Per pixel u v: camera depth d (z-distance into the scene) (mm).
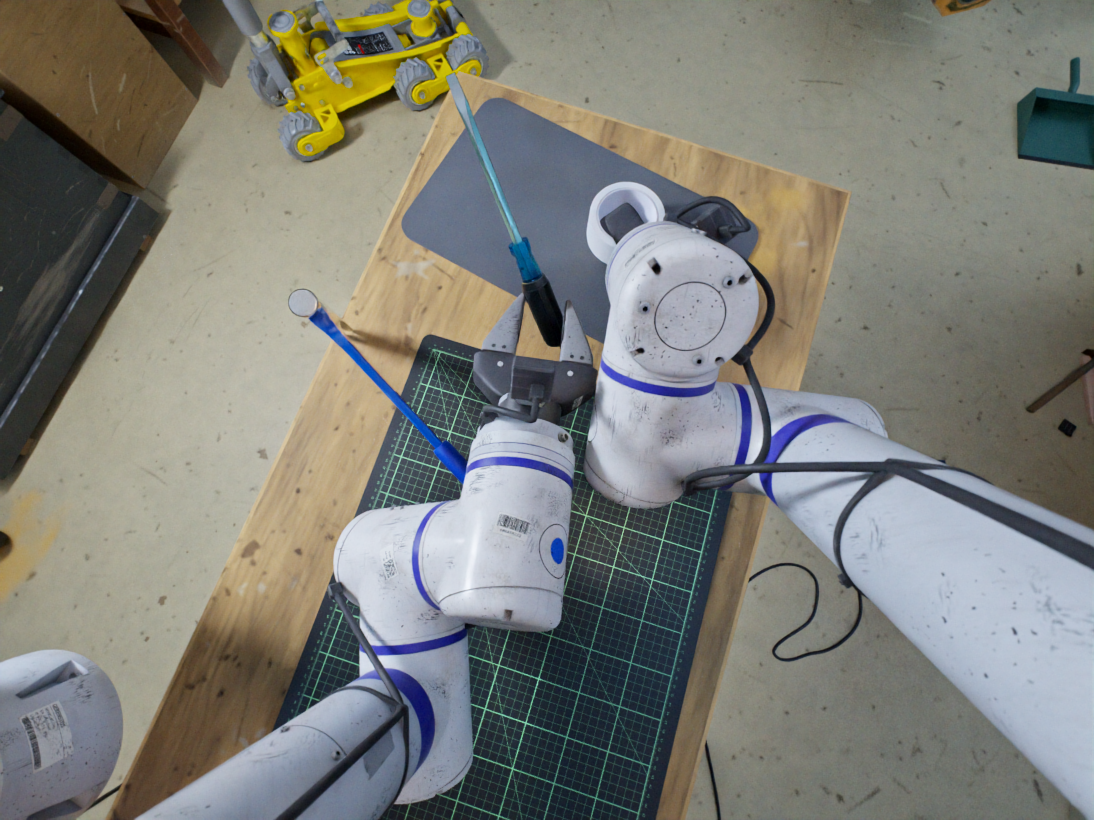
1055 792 1154
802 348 637
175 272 1418
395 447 608
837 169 1486
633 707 550
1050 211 1458
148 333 1381
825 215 675
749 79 1550
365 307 648
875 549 238
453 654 424
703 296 323
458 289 653
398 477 601
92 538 1269
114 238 1322
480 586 345
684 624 567
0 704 475
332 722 298
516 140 695
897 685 1200
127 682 1201
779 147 1501
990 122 1519
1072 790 147
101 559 1259
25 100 1177
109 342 1376
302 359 1366
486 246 662
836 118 1521
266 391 1347
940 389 1349
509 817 528
